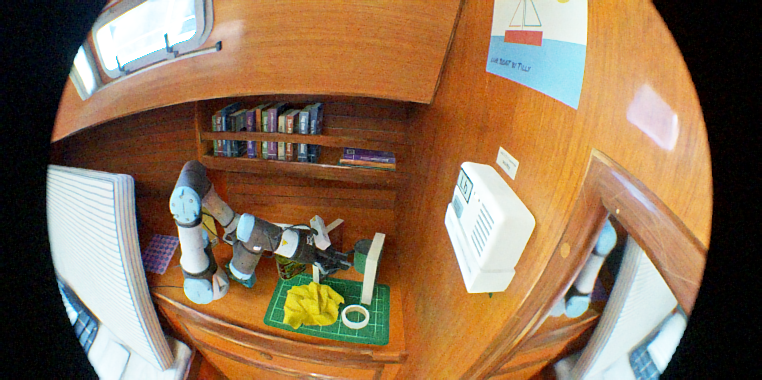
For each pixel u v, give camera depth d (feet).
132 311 1.371
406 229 2.868
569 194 0.532
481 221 0.765
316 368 2.129
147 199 3.302
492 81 1.014
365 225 3.735
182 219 1.366
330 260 2.162
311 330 2.140
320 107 2.927
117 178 1.307
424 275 1.895
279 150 2.918
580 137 0.485
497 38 0.915
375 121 3.676
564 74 0.516
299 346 1.872
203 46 1.357
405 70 1.877
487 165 0.989
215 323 1.820
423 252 2.019
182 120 3.159
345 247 3.273
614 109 0.343
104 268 1.275
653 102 0.210
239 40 1.426
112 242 1.268
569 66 0.485
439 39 1.625
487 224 0.721
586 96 0.441
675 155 0.170
